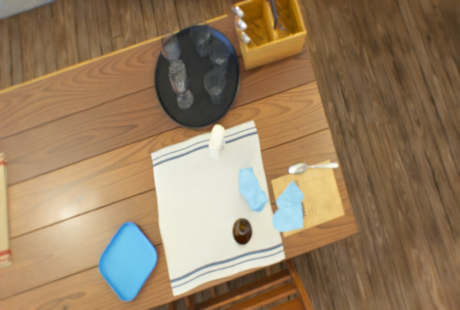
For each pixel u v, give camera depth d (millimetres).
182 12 2197
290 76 1242
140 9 2213
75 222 1146
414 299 1767
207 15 2186
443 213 1861
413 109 2002
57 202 1164
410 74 2053
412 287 1781
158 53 1280
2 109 1249
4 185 1176
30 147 1212
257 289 1220
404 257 1816
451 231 1839
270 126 1202
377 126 1985
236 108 1220
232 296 1221
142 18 2197
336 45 2111
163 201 1152
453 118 1982
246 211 1137
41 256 1124
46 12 2232
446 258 1808
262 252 1105
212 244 1116
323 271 1814
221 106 1218
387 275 1799
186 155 1186
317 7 2176
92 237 1133
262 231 1120
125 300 1061
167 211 1144
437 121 1981
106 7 2225
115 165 1187
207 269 1099
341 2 2179
